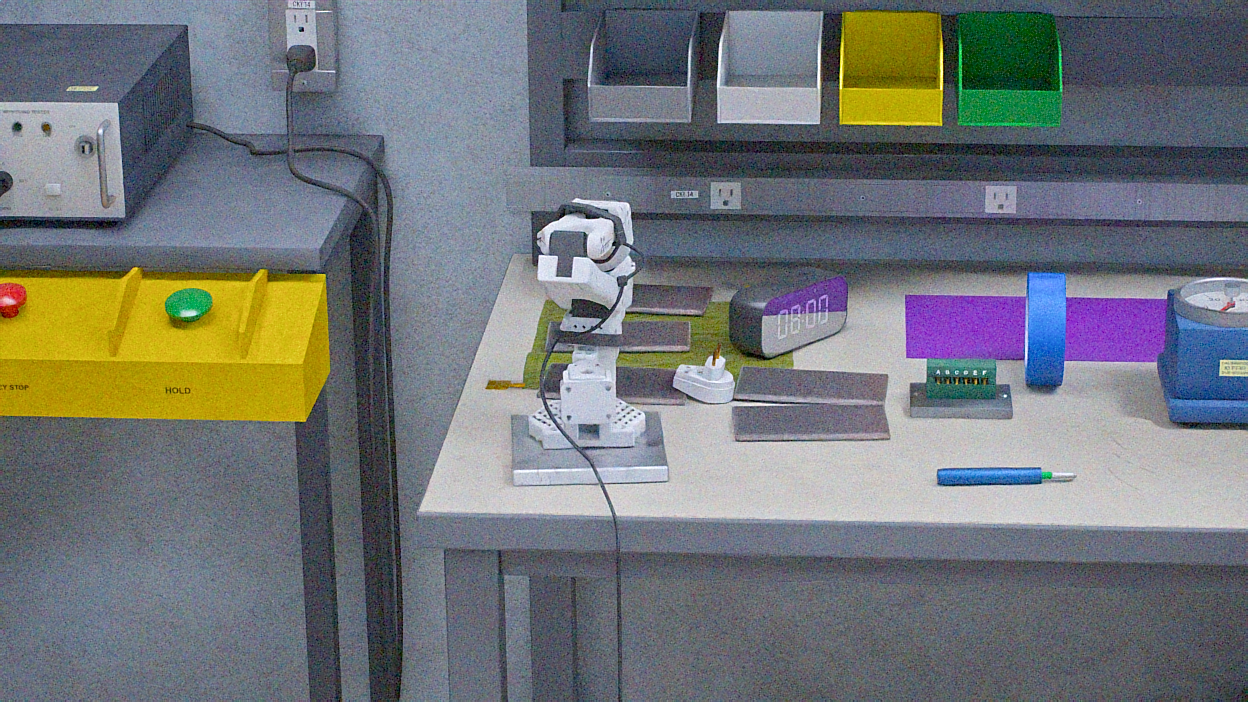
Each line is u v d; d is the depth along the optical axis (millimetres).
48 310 3023
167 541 3608
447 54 3377
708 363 2991
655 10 3261
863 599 3564
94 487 3591
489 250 3452
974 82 3240
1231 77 3242
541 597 3518
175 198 3188
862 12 3244
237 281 3051
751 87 3091
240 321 2998
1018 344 3143
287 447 3554
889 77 3262
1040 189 3281
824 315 3157
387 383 3393
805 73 3272
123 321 2986
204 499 3586
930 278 3349
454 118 3401
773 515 2731
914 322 3211
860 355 3120
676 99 3104
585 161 3344
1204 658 3557
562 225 2815
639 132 3391
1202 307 2908
